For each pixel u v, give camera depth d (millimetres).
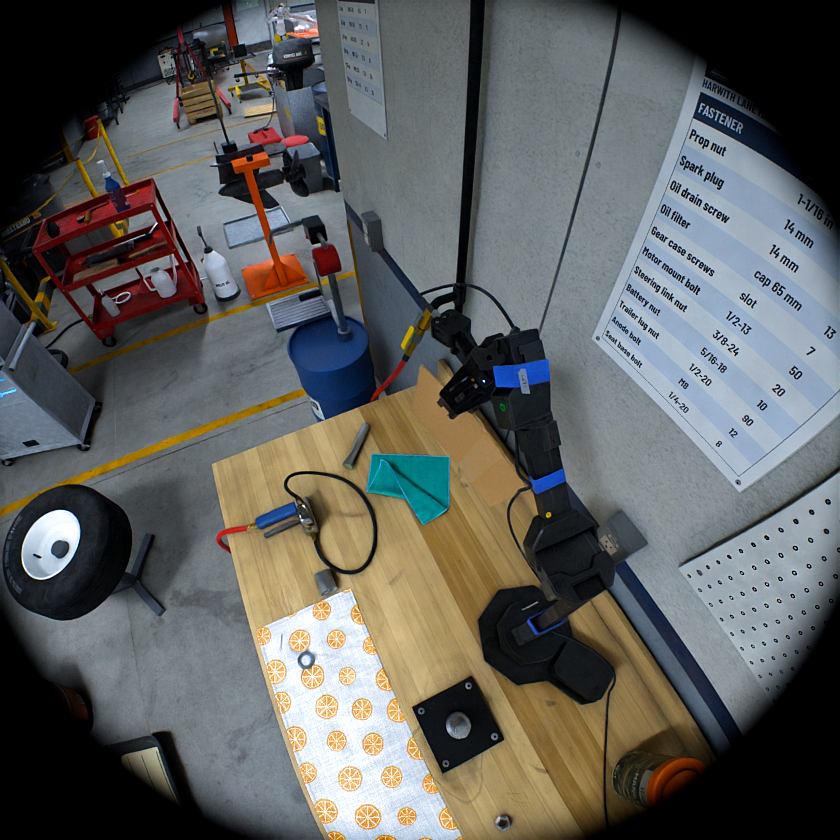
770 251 327
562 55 436
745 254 351
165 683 1525
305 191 2621
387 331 1783
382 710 777
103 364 2617
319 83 3603
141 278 2698
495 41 521
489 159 664
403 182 1021
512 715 766
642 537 671
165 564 1828
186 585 1772
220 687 1527
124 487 2068
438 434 850
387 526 1010
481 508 1032
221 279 2808
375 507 1040
